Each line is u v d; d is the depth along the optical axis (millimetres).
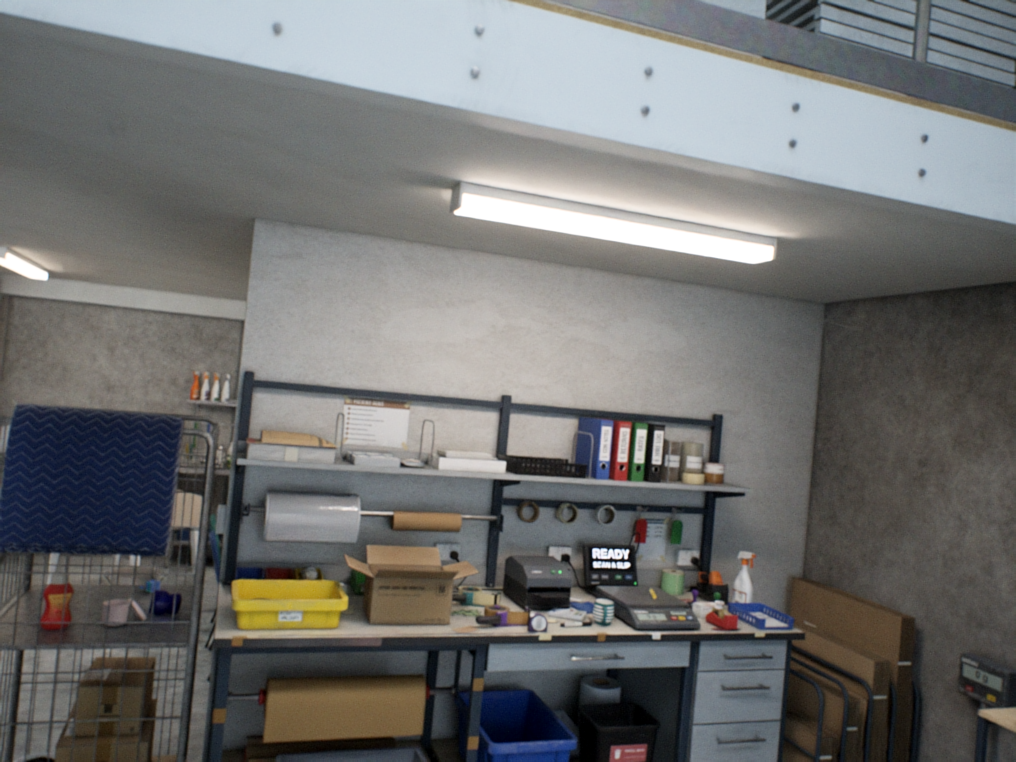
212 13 1708
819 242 2949
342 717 3030
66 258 5504
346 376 3585
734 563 4246
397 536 3666
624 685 3900
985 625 3324
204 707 4287
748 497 4269
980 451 3421
